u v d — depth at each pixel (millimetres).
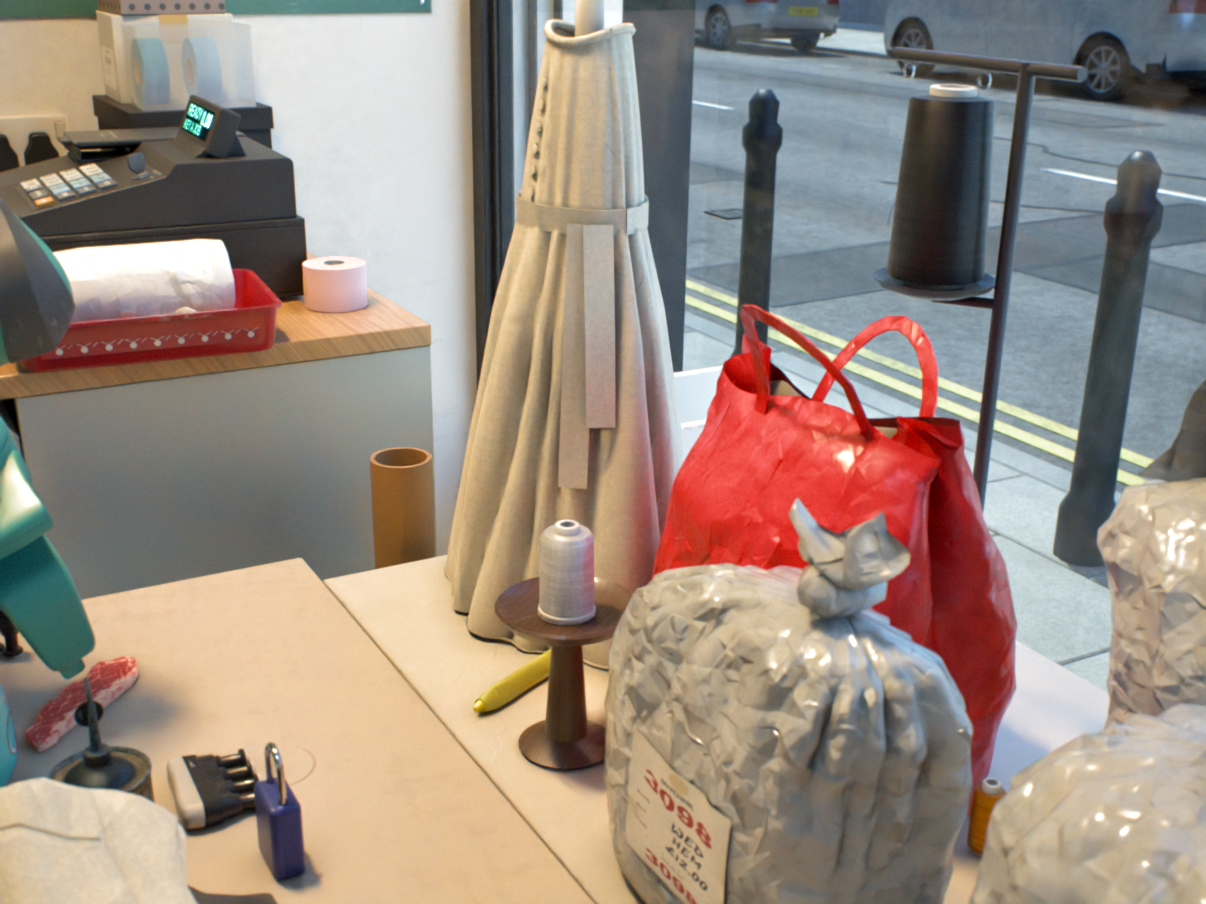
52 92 2120
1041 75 1167
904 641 796
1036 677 1290
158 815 766
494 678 1272
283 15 2249
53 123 2100
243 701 1168
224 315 1486
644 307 1232
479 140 2445
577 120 1194
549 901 932
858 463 1003
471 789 1053
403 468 1515
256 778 1033
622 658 954
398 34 2350
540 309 1241
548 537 1088
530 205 1237
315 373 1598
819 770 775
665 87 2627
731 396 1152
